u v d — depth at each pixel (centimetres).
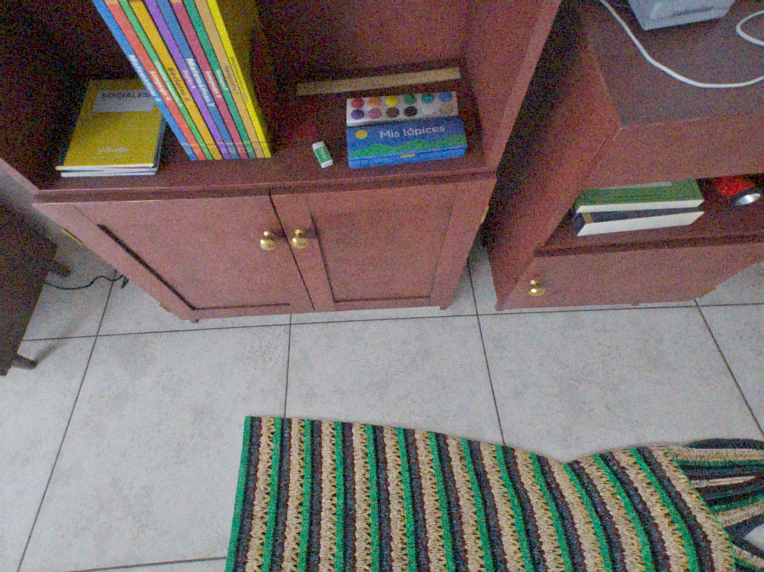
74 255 138.6
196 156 72.1
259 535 98.4
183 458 107.6
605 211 81.5
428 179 69.1
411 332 118.7
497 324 118.2
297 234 78.7
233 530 99.1
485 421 106.6
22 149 68.9
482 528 96.3
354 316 122.2
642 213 80.7
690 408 105.9
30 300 117.6
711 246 82.4
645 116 53.6
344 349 117.6
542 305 105.4
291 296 105.5
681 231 82.9
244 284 100.4
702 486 98.1
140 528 101.6
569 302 104.1
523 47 52.3
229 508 101.8
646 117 53.5
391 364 114.7
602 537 94.7
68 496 106.0
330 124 75.0
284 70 81.4
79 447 111.0
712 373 109.3
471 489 99.6
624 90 55.9
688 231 82.8
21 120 69.3
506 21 58.2
